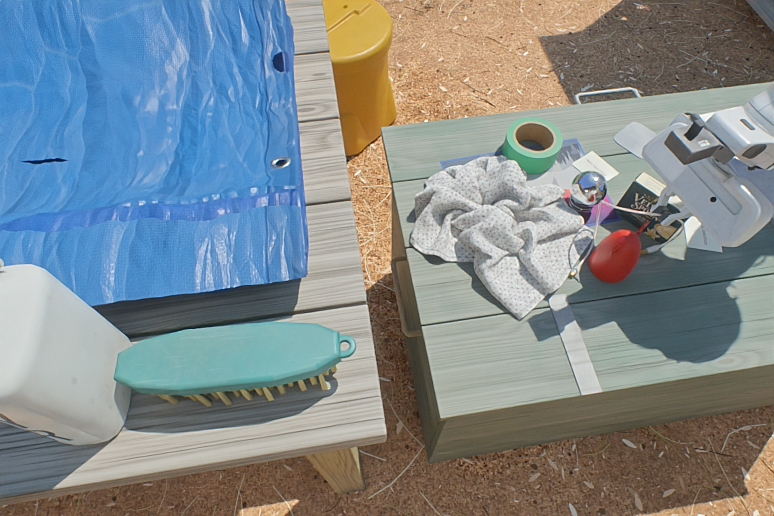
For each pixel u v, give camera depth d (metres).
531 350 0.810
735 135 0.625
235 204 0.537
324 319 0.537
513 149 0.971
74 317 0.412
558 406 0.881
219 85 0.676
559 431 1.122
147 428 0.479
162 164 0.610
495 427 0.958
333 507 1.213
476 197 0.928
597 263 0.855
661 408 1.072
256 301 0.548
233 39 0.699
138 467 0.462
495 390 0.777
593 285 0.871
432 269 0.888
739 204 0.683
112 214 0.533
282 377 0.439
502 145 1.039
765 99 0.641
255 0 0.711
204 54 0.693
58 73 0.676
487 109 1.913
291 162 0.605
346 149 1.755
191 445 0.471
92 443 0.465
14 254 0.507
